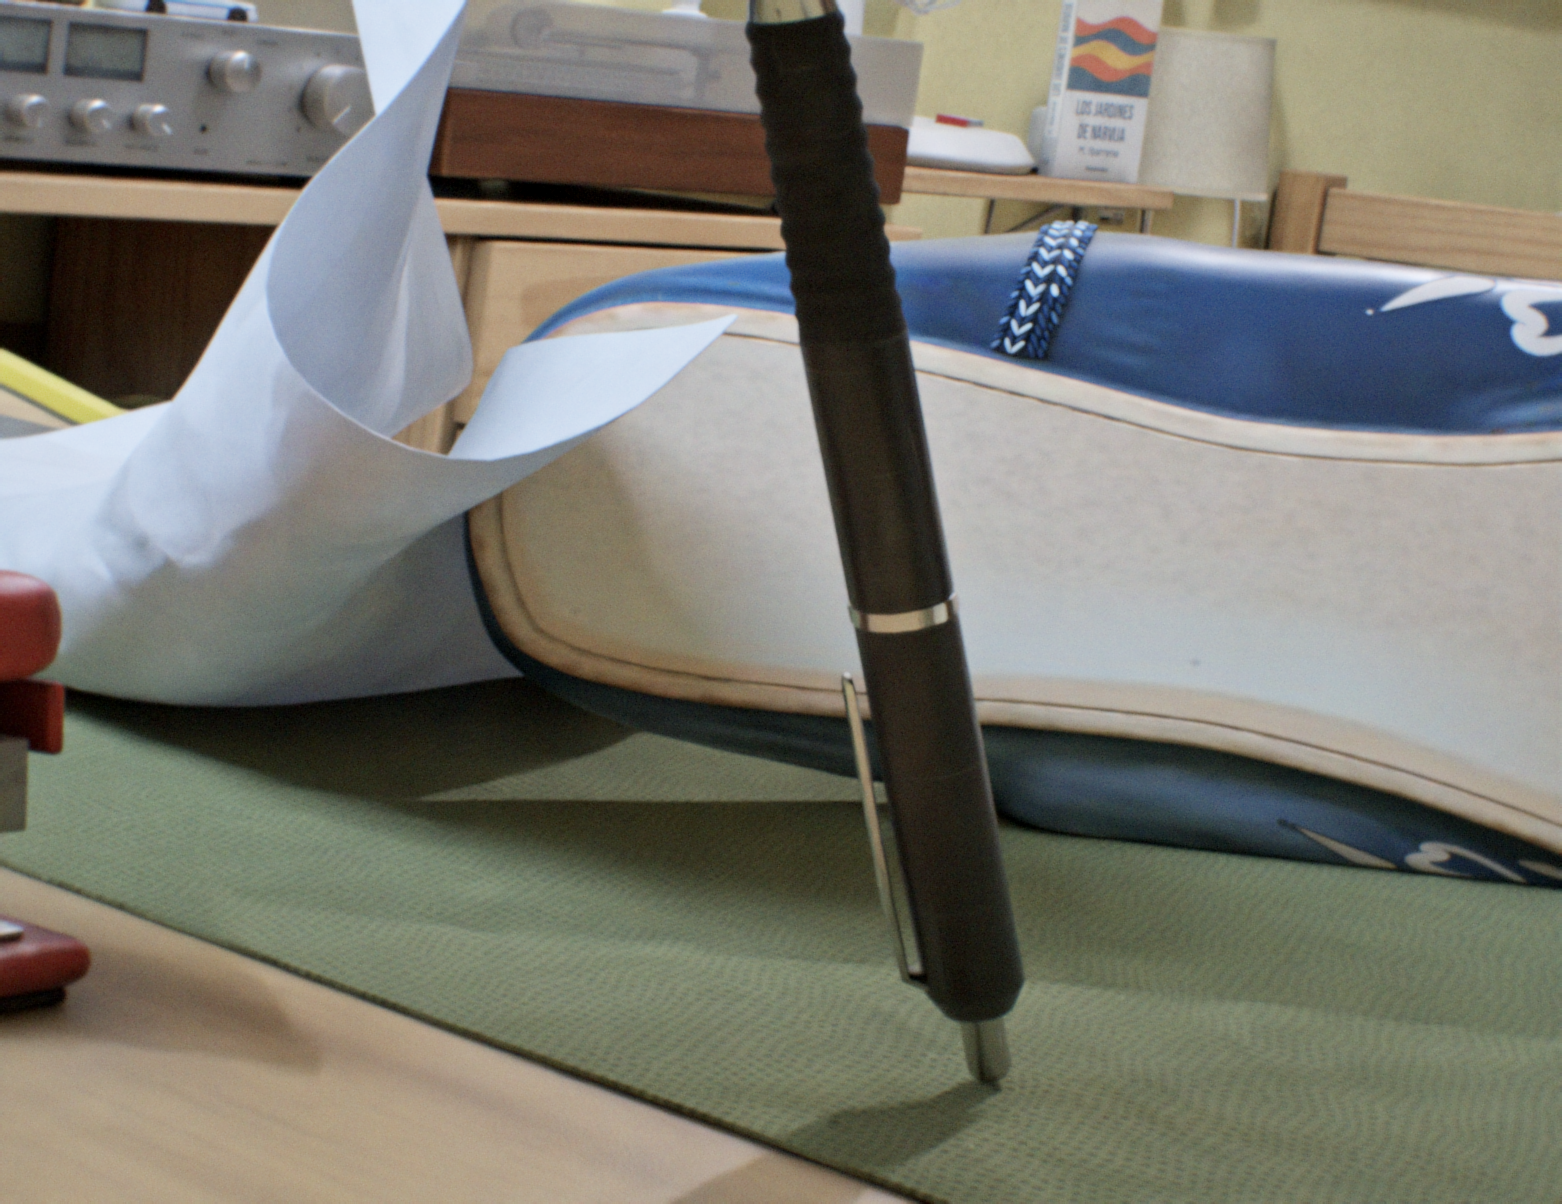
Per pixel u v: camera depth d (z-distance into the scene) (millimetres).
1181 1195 336
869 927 430
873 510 337
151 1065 347
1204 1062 383
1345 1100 374
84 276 2446
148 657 470
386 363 546
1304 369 478
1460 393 478
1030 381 473
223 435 421
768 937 420
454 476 407
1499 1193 347
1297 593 478
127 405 2345
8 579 349
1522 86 3763
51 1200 305
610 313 471
